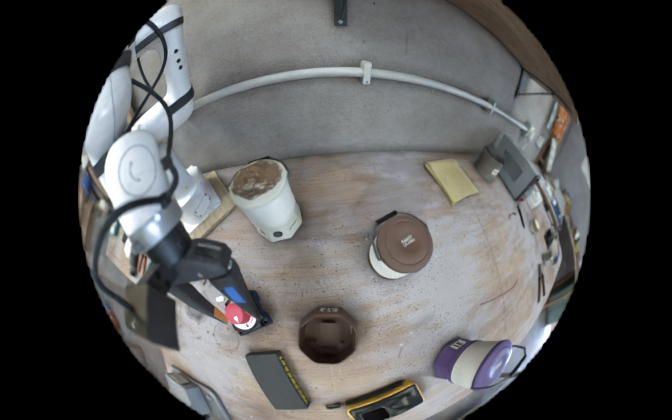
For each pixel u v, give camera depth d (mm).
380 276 247
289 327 197
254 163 231
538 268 161
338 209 335
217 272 111
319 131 384
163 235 77
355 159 428
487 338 122
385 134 410
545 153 453
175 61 86
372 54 233
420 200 347
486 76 217
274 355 148
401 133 409
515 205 326
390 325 197
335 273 258
